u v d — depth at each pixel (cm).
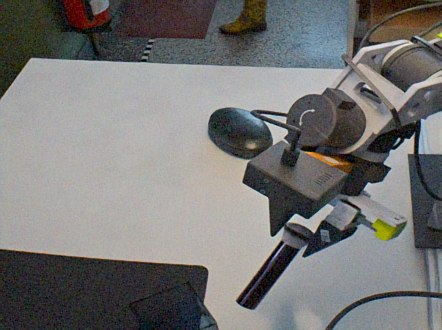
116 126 109.5
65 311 74.3
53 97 118.6
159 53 243.3
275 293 75.5
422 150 95.5
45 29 199.3
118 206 91.9
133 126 109.2
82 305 75.1
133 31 258.1
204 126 107.9
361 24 228.5
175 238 85.5
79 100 117.2
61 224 89.1
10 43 204.3
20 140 107.5
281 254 59.3
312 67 227.0
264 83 117.9
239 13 266.8
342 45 238.5
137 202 92.5
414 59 55.4
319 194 44.7
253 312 73.0
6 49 206.4
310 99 54.2
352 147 54.4
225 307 74.1
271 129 105.8
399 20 219.7
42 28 197.8
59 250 84.5
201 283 77.5
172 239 85.3
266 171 46.7
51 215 90.9
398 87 56.3
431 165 91.1
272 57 235.0
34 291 77.4
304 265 79.3
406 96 51.4
